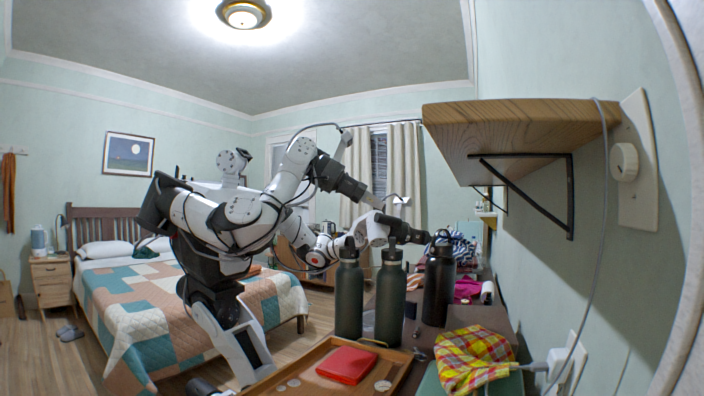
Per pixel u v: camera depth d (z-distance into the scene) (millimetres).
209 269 693
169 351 1078
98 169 2191
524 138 248
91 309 1159
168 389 1131
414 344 571
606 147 143
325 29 2059
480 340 402
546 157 321
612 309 148
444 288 654
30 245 1345
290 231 979
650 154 103
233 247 551
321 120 3856
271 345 1956
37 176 1466
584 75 209
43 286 1231
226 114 3999
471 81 2819
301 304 2091
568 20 206
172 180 579
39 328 1029
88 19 1187
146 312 1080
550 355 221
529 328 446
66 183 1814
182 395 1119
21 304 1038
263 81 3092
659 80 76
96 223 2126
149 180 2840
